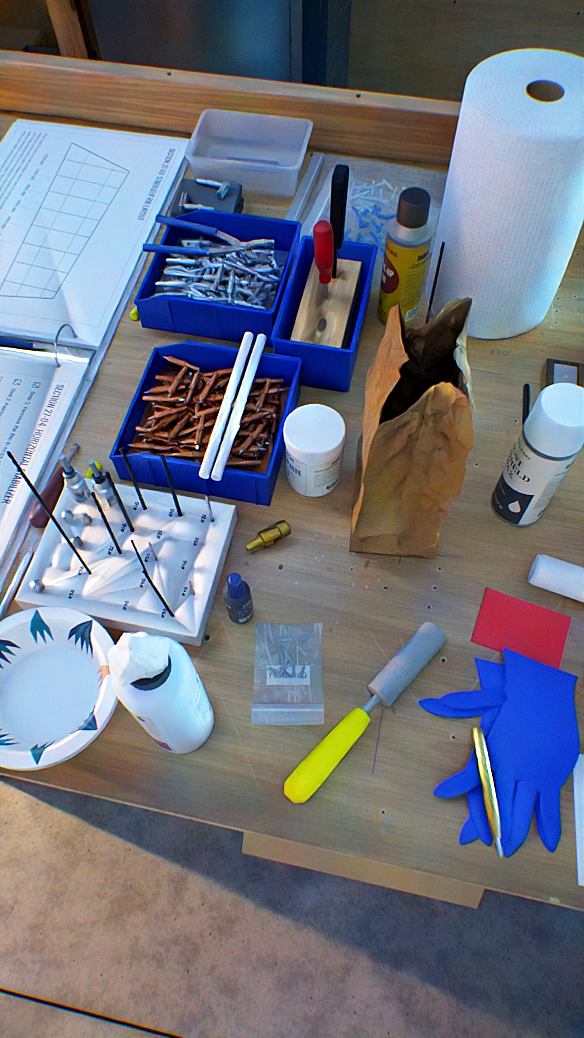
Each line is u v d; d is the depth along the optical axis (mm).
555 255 907
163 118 1253
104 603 794
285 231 1060
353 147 1225
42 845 1534
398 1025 1374
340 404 969
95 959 1431
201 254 1036
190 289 1016
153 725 626
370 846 700
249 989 1404
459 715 755
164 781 732
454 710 757
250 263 1048
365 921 1460
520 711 750
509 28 2392
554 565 807
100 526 842
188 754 745
